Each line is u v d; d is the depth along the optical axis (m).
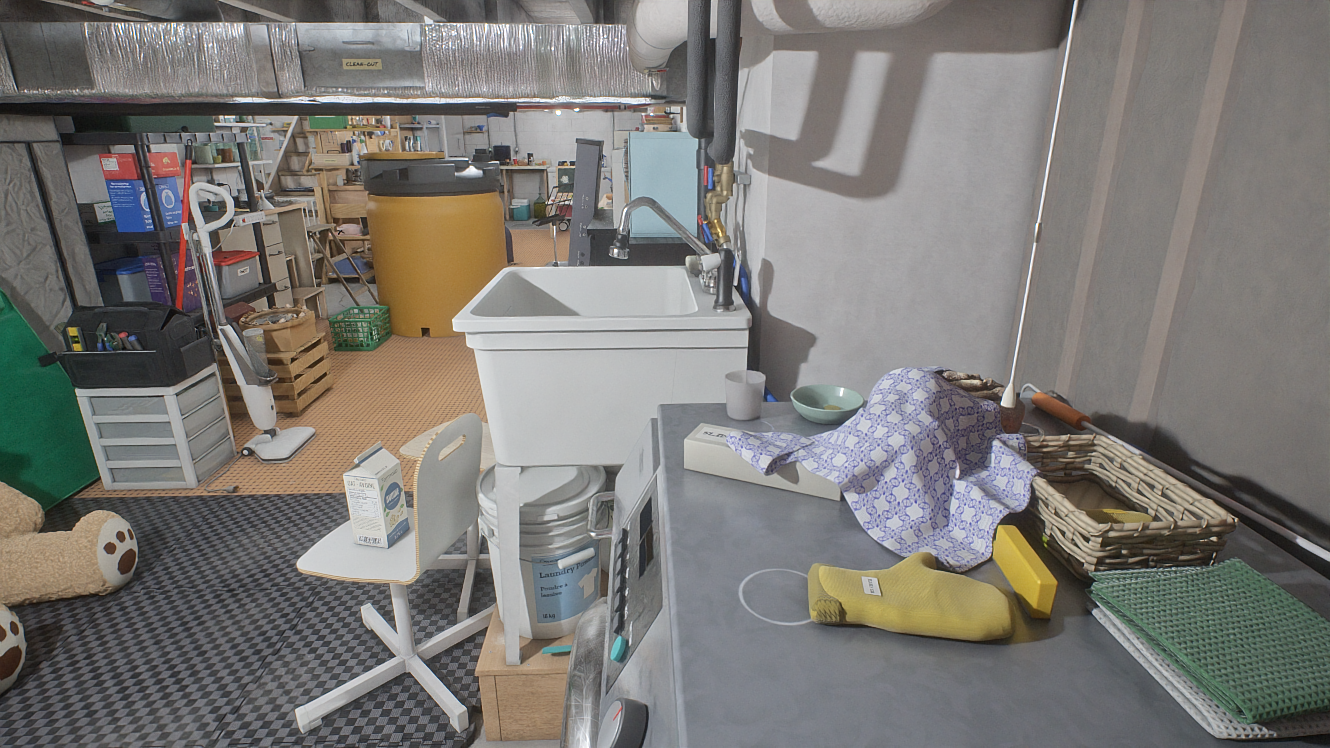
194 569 2.252
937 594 0.596
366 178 4.661
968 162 1.337
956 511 0.741
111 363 2.577
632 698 0.608
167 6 1.995
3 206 2.625
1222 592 0.589
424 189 4.559
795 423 1.013
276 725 1.658
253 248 4.454
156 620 2.015
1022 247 1.397
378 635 1.930
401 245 4.674
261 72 2.133
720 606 0.621
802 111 1.292
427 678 1.730
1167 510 0.778
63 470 2.687
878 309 1.426
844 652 0.566
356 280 6.800
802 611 0.615
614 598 0.805
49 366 2.686
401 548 1.682
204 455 2.863
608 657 0.723
